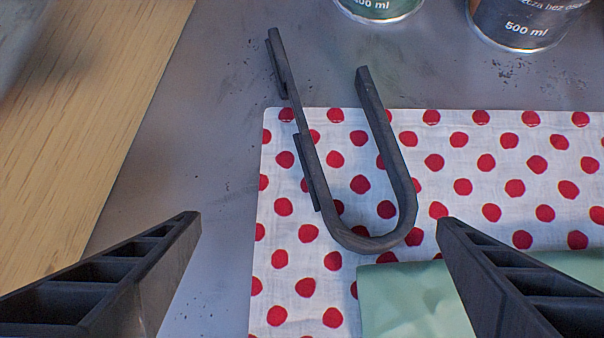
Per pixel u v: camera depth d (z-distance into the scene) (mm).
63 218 211
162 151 256
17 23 167
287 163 248
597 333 79
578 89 257
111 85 222
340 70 269
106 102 221
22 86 166
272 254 231
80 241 229
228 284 227
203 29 285
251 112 262
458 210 234
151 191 248
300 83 267
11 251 182
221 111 263
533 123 249
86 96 205
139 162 254
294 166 248
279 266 228
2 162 166
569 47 267
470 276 99
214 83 270
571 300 78
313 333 216
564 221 229
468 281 100
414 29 277
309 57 274
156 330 96
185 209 243
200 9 291
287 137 254
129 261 94
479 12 260
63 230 213
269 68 272
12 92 162
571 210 231
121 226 241
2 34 165
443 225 121
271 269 228
